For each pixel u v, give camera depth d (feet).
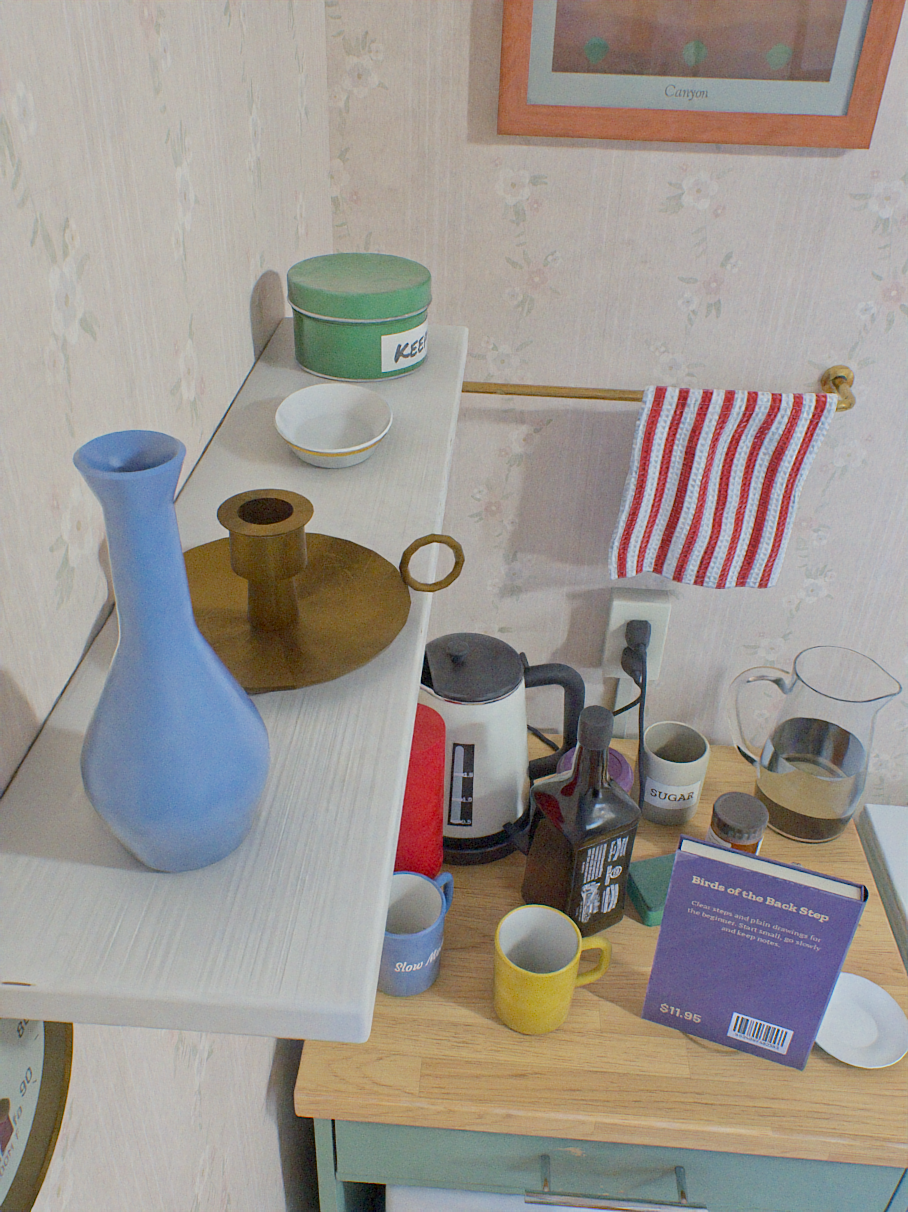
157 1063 2.056
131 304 1.656
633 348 3.620
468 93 3.209
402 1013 3.365
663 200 3.344
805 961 2.994
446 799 3.770
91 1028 1.679
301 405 2.192
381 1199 5.319
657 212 3.366
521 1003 3.223
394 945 3.250
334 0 3.096
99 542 1.581
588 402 3.741
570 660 4.388
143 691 1.076
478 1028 3.329
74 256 1.430
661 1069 3.233
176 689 1.081
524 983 3.163
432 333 2.681
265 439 2.143
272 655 1.522
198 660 1.096
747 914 2.976
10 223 1.244
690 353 3.617
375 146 3.311
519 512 4.009
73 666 1.510
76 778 1.324
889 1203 3.365
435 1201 3.658
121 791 1.102
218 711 1.114
